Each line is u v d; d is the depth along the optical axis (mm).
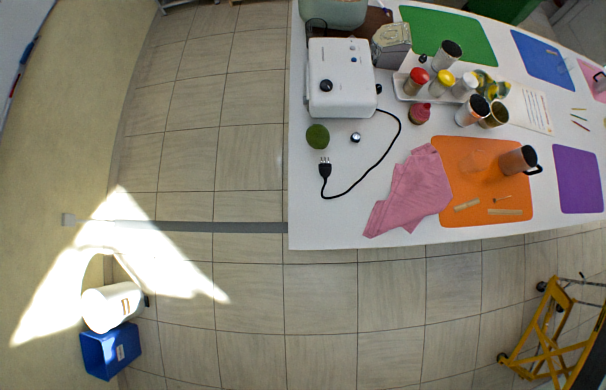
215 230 1346
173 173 1413
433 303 1266
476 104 570
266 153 1431
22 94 615
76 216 1034
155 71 1564
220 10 1669
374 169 608
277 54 1564
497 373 1150
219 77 1535
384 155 609
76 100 987
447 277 1292
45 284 750
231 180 1403
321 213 589
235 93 1508
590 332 1140
